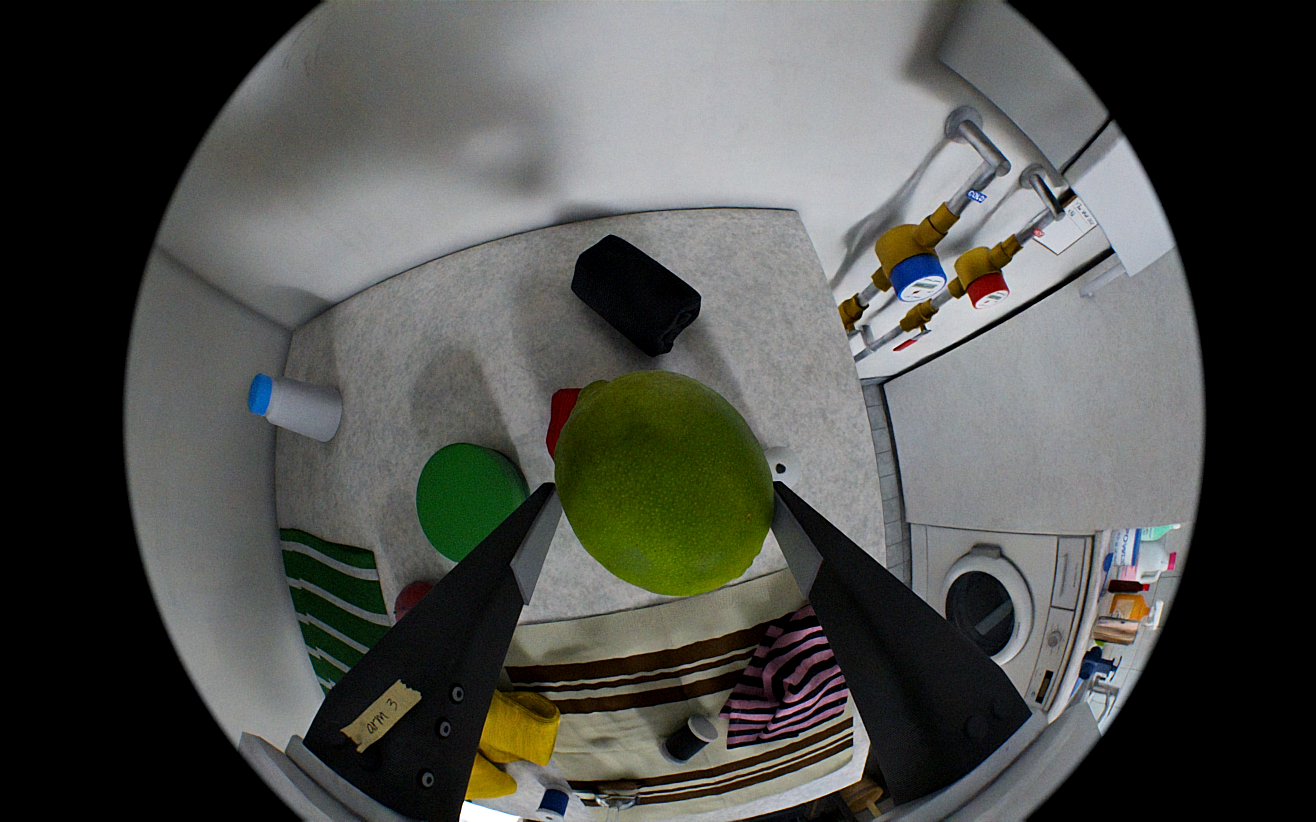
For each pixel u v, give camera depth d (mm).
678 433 67
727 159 218
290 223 121
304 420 183
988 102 77
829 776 163
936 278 242
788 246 268
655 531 63
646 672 196
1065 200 117
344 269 219
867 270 396
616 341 246
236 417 154
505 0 52
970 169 167
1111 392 200
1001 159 99
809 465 229
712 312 252
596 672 195
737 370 242
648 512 63
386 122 102
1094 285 183
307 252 166
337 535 207
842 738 176
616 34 98
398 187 165
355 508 214
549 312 251
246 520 149
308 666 159
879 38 74
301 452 222
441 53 73
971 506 697
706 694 192
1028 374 465
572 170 213
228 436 137
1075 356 302
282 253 142
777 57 115
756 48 110
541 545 73
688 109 166
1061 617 264
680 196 261
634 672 196
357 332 250
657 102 159
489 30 71
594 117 165
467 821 612
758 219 274
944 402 814
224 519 110
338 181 122
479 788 130
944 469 830
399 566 206
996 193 181
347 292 254
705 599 209
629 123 175
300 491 213
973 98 83
